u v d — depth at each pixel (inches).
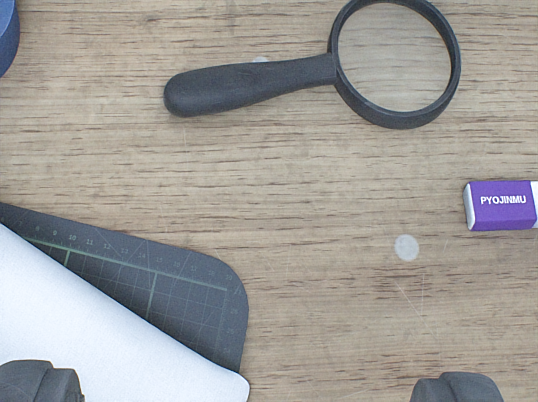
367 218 22.93
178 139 23.21
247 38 24.54
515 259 22.93
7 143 22.70
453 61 24.38
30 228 21.80
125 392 19.20
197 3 24.79
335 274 22.29
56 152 22.74
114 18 24.35
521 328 22.26
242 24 24.68
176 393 19.45
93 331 19.28
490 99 24.60
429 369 21.64
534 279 22.78
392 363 21.61
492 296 22.49
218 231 22.40
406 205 23.18
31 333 18.99
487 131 24.22
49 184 22.41
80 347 19.16
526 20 25.69
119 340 19.38
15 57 23.61
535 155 24.10
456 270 22.65
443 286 22.46
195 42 24.33
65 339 19.13
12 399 4.76
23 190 22.28
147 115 23.38
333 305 21.99
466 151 23.93
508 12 25.73
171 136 23.23
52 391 4.89
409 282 22.41
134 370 19.32
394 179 23.41
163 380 19.43
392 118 23.49
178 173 22.86
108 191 22.49
